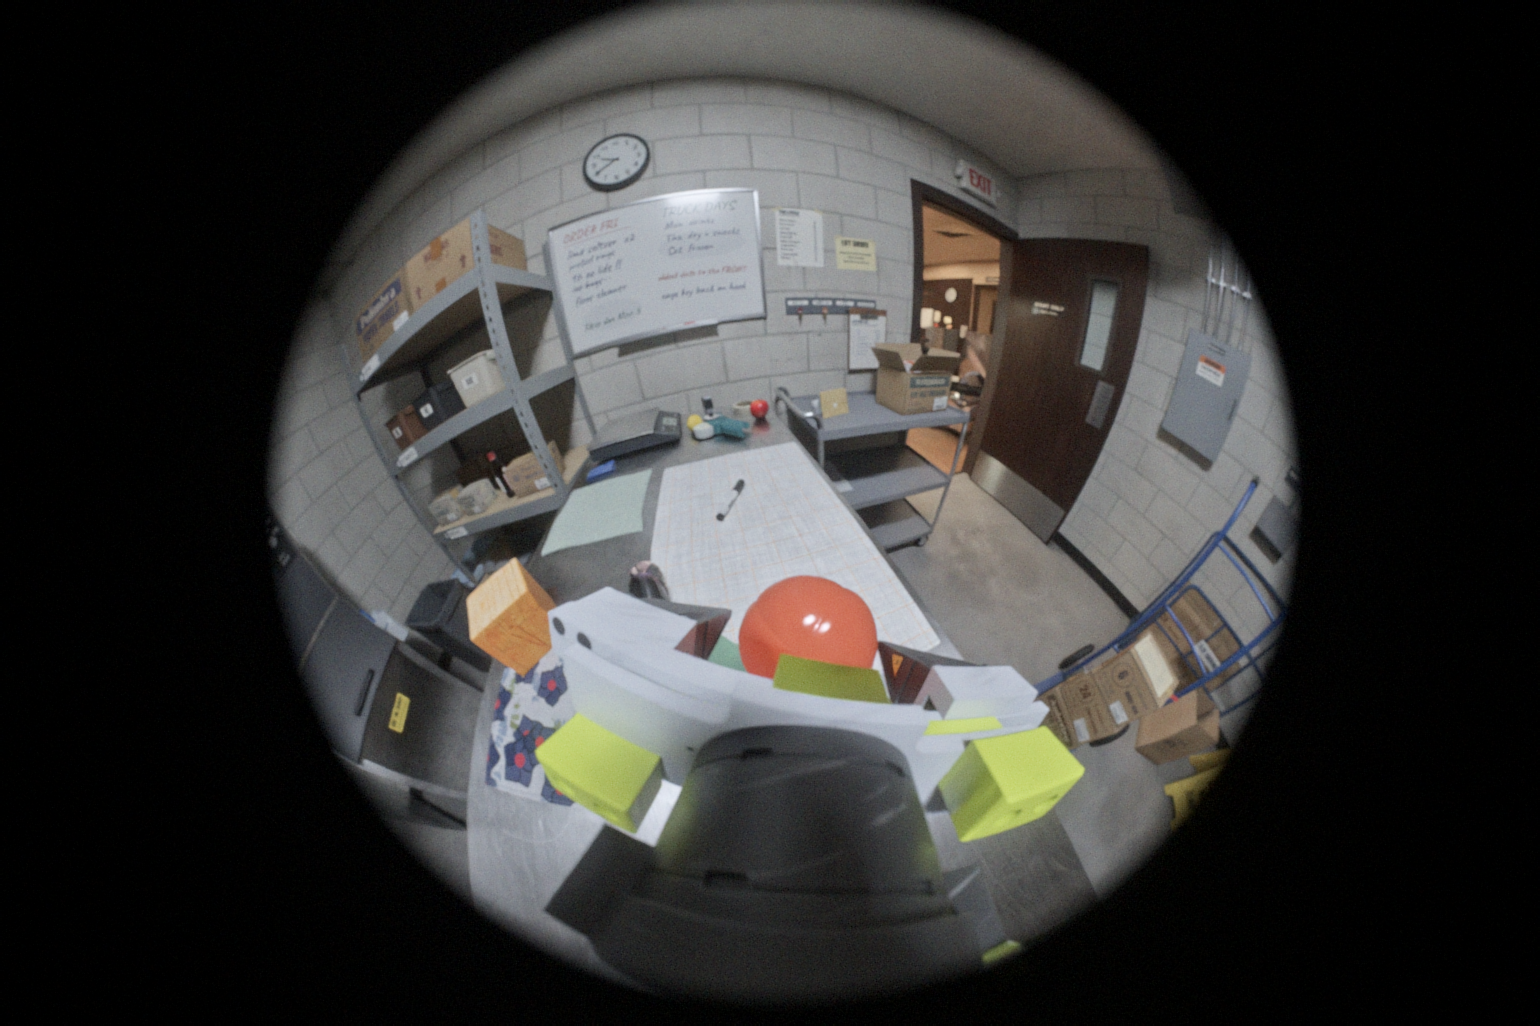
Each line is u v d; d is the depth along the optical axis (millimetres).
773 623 129
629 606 84
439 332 396
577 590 393
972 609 1149
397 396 443
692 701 50
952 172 627
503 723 174
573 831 94
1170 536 505
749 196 662
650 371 1011
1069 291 736
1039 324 1038
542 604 292
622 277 733
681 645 75
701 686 56
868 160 604
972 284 3257
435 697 320
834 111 409
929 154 563
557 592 386
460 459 795
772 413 1039
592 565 444
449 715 340
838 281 986
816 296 1011
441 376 571
